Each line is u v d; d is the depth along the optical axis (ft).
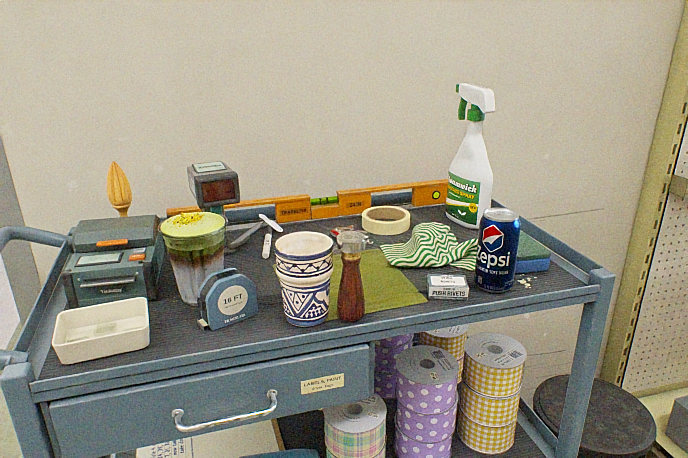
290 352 2.297
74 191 3.343
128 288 2.557
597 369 5.444
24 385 1.998
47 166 3.245
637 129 4.434
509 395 3.170
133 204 3.477
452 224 3.508
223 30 3.240
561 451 3.159
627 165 4.549
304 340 2.287
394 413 3.646
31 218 3.331
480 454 3.318
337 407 3.086
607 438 4.085
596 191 4.560
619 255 4.925
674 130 4.302
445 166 4.042
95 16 3.025
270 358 2.279
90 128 3.234
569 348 5.207
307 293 2.308
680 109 4.231
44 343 2.313
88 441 2.152
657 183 4.516
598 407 4.393
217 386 2.231
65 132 3.203
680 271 4.926
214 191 2.709
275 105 3.499
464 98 3.290
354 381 2.436
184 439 3.420
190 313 2.514
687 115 4.466
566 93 4.107
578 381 2.931
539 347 5.082
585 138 4.318
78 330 2.357
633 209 4.759
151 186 3.466
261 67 3.384
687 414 4.733
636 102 4.328
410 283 2.764
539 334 5.016
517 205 4.376
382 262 2.988
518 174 4.263
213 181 2.683
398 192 4.009
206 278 2.386
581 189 4.505
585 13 3.898
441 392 2.980
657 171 4.502
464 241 3.258
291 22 3.335
